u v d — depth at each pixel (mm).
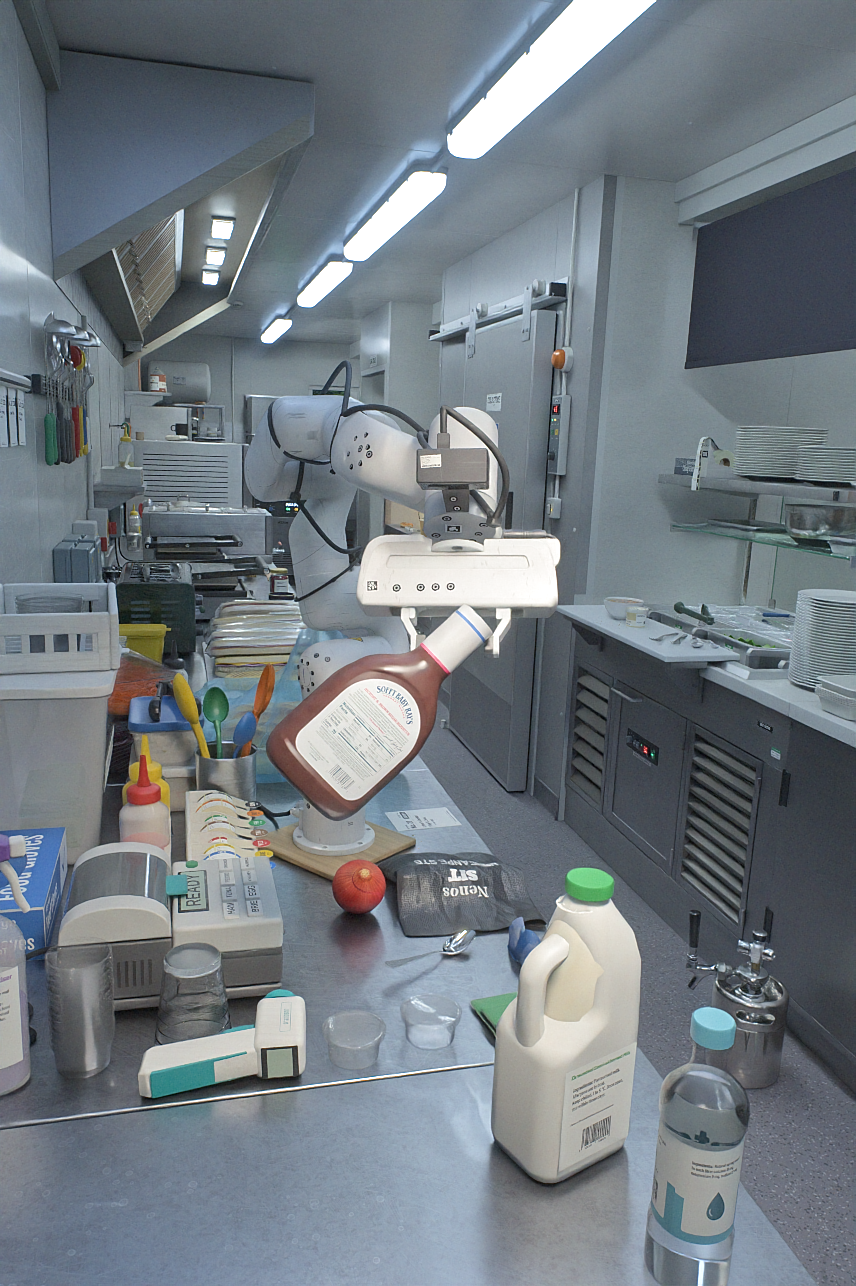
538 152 3237
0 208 1804
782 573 4002
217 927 1041
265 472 1297
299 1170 828
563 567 3890
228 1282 716
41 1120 877
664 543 3837
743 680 2681
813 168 2815
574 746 3852
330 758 889
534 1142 814
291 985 1107
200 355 9837
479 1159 849
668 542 3841
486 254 4771
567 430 3808
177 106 2580
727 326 3312
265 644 2444
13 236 1949
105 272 3368
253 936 1053
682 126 2920
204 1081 920
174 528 4353
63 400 2556
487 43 2371
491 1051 1001
